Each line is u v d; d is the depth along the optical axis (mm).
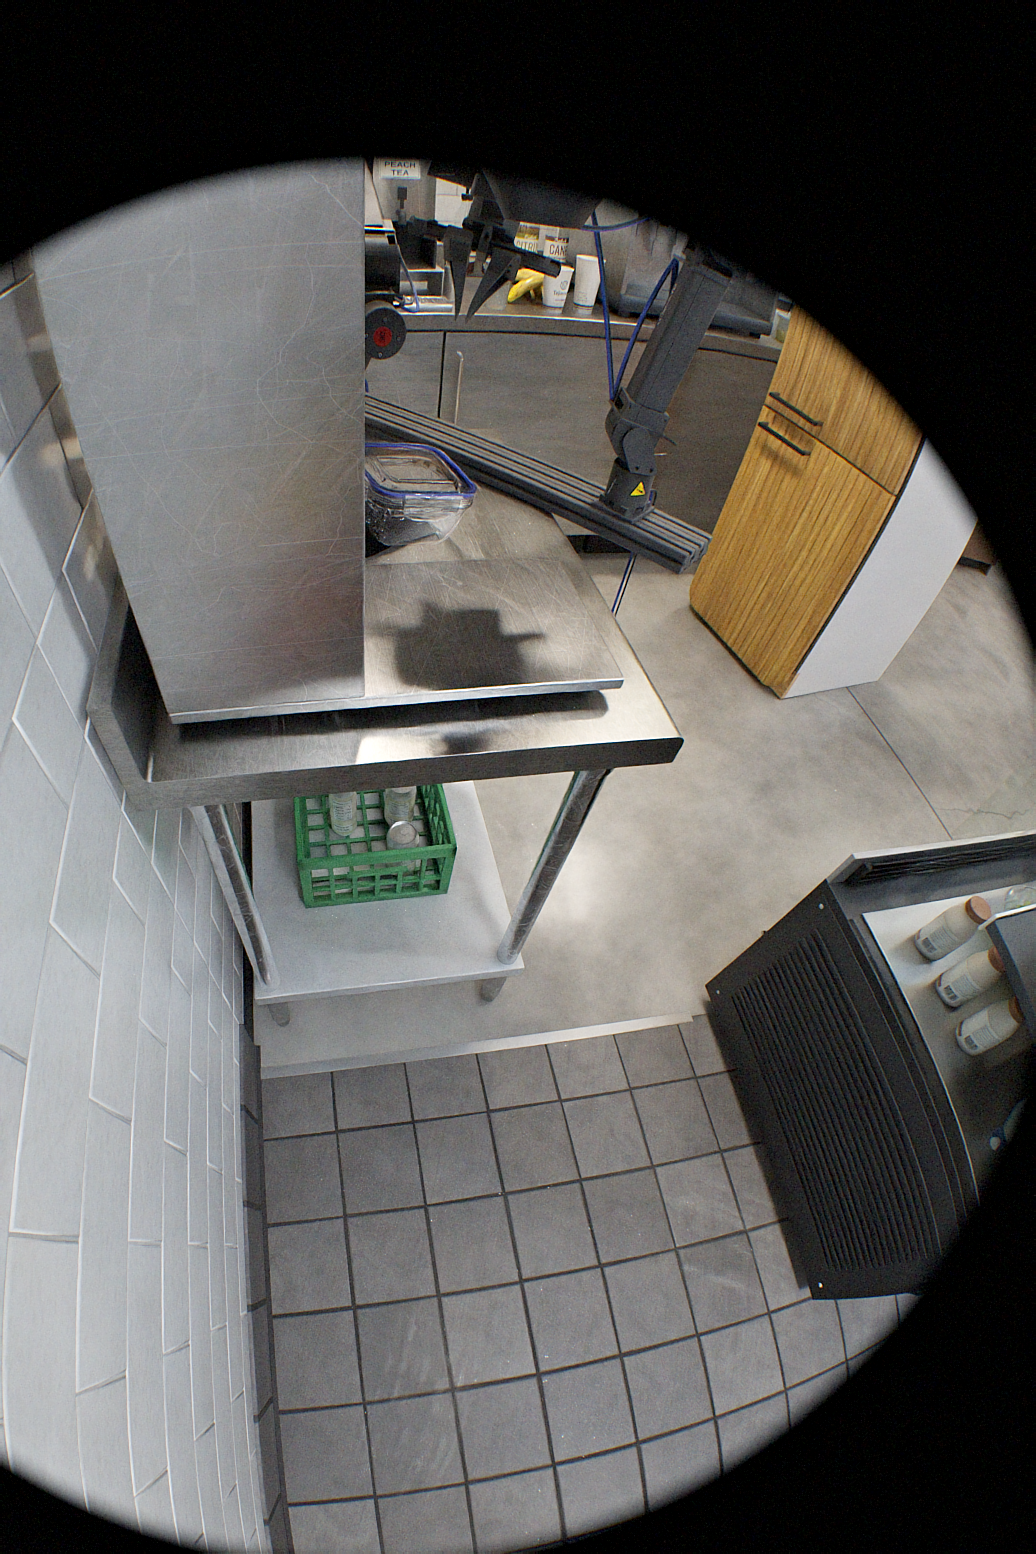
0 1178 319
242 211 282
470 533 840
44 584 457
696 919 1477
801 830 1630
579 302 1595
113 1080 513
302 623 529
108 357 340
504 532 843
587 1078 1271
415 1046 1308
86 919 495
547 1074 1277
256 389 371
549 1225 1117
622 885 1530
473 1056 1297
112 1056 518
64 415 502
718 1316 1017
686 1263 1071
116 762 558
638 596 2221
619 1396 953
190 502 428
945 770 1773
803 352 1369
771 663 1869
